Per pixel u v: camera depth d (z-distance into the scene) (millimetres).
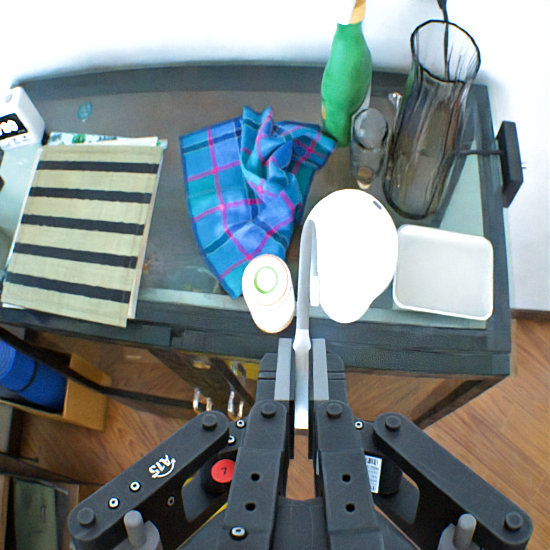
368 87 535
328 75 501
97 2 569
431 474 120
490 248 516
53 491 1039
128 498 113
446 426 1336
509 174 544
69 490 1086
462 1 516
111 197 584
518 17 514
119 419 1410
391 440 133
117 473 1355
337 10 407
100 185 592
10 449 1330
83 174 600
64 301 543
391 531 107
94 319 533
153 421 1403
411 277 523
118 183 590
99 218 576
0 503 757
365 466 118
